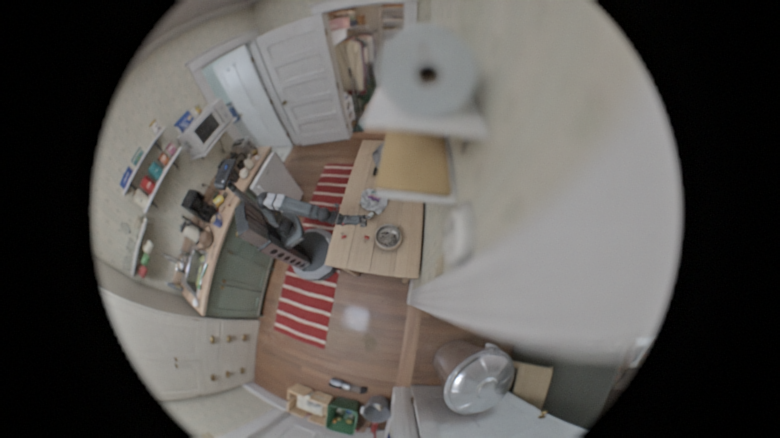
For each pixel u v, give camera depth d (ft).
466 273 0.967
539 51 0.293
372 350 4.446
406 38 0.531
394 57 0.627
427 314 4.942
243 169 4.127
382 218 3.899
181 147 2.293
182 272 2.624
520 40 0.368
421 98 0.815
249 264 4.475
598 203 0.188
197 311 2.474
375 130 9.392
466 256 1.032
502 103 0.688
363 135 9.195
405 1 2.894
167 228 2.343
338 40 5.857
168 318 1.254
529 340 0.314
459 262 1.114
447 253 1.271
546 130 0.400
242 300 3.986
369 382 3.860
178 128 2.009
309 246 5.349
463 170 1.422
